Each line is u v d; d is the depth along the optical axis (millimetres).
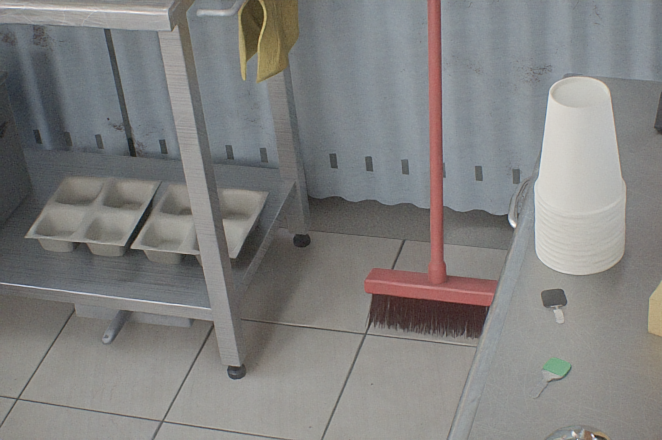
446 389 2669
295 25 2543
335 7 2806
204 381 2753
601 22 2664
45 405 2740
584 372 1422
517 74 2791
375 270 2794
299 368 2756
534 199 1546
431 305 2760
